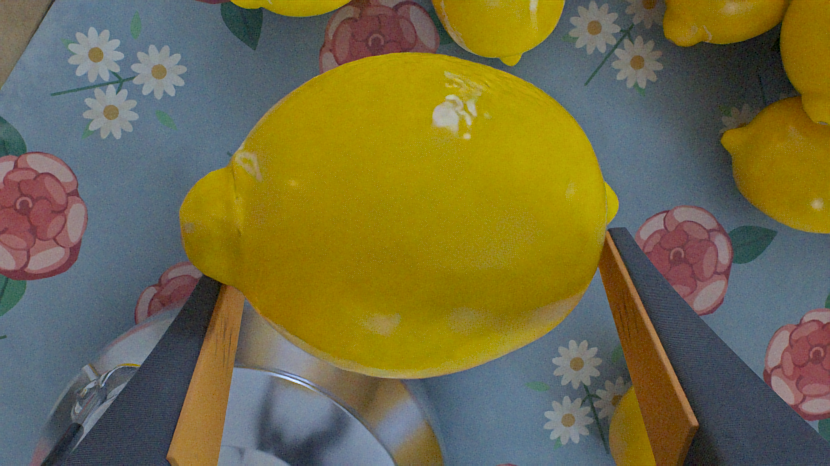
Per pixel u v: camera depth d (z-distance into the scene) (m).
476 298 0.107
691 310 0.115
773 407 0.097
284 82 0.328
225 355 0.124
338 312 0.107
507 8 0.277
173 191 0.329
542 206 0.109
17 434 0.334
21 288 0.328
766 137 0.301
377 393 0.271
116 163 0.326
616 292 0.129
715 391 0.100
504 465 0.350
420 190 0.102
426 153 0.103
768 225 0.348
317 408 0.248
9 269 0.327
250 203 0.109
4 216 0.325
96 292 0.331
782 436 0.093
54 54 0.321
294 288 0.107
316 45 0.327
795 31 0.273
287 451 0.243
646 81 0.338
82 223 0.328
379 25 0.328
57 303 0.330
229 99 0.327
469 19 0.284
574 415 0.350
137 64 0.323
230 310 0.129
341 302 0.106
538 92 0.123
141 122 0.325
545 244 0.110
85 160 0.325
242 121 0.328
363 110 0.106
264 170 0.109
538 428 0.349
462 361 0.118
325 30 0.327
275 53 0.326
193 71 0.325
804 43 0.269
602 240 0.123
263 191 0.108
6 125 0.322
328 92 0.111
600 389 0.350
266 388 0.246
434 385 0.344
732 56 0.339
